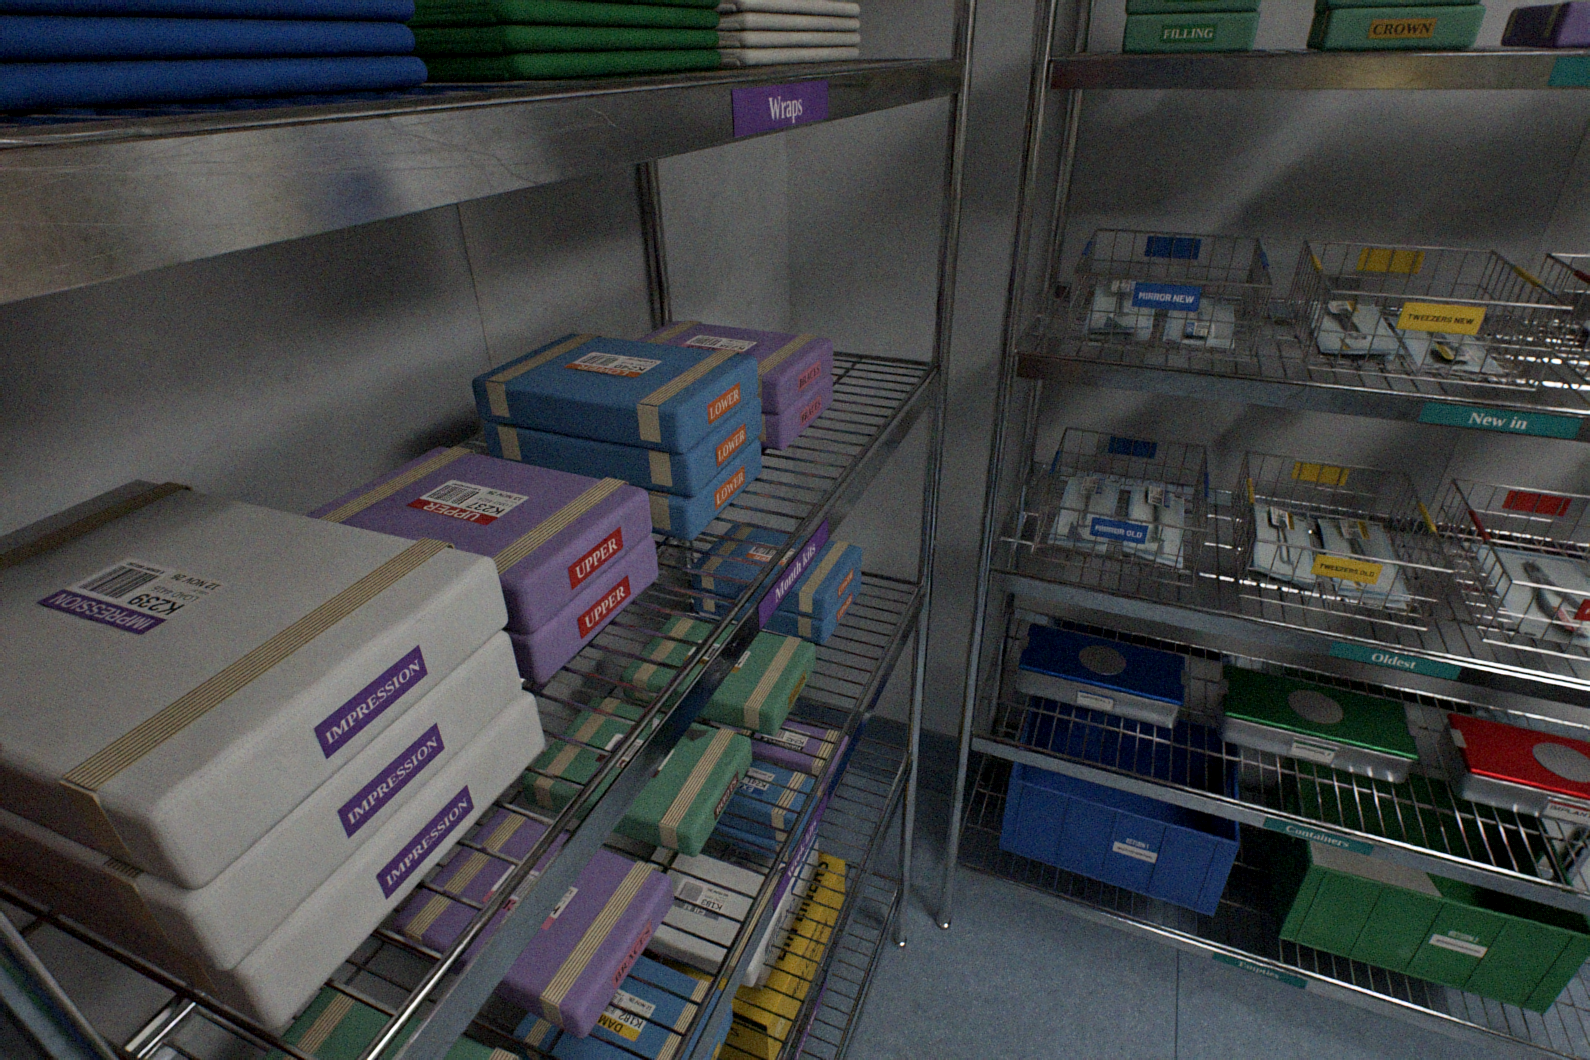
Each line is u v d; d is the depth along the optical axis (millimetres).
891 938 1740
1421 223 1251
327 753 355
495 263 927
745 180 1435
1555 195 1179
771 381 826
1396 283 1298
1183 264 1399
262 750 326
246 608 398
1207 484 1326
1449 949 1392
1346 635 1149
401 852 401
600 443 698
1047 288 1471
